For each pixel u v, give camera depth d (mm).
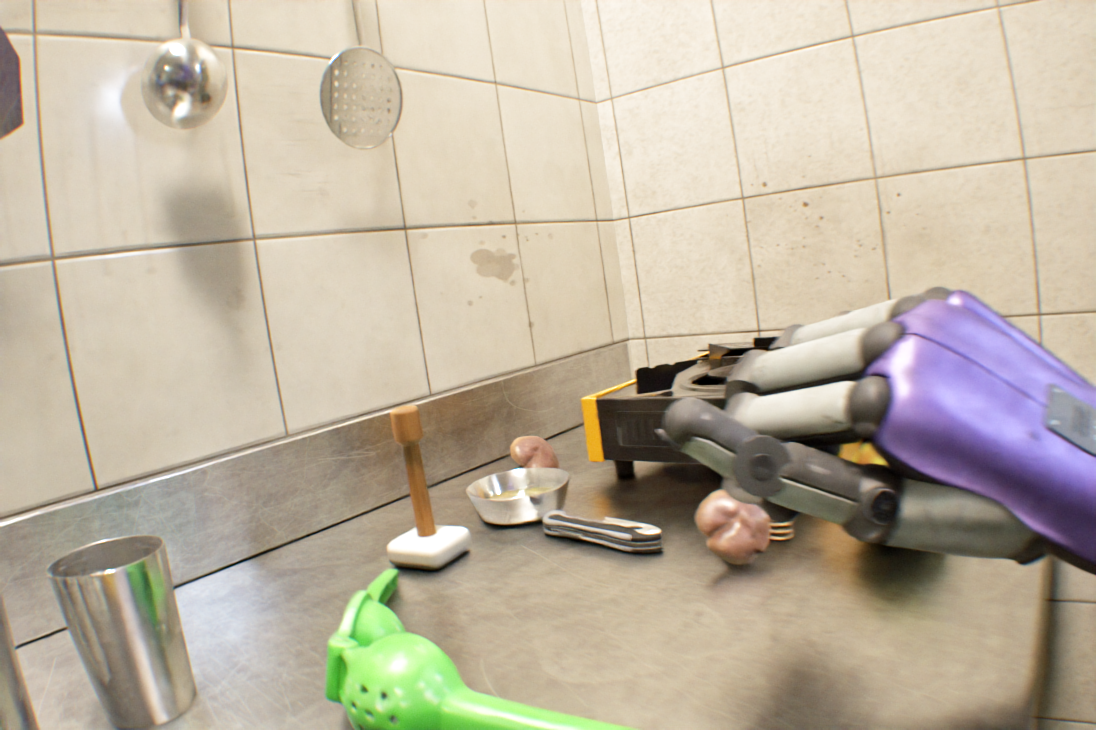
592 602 469
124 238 569
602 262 1144
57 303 523
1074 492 282
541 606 474
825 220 961
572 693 362
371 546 640
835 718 300
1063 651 839
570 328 1072
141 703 350
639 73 1089
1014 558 311
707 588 463
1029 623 335
